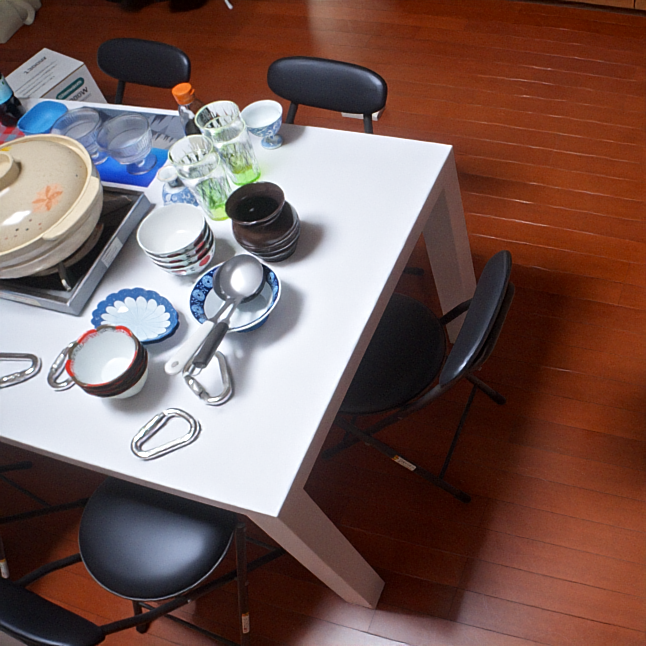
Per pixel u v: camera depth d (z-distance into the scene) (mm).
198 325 1360
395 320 1644
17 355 1335
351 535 1877
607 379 2056
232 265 1337
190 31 2928
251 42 2858
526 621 1754
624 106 2566
